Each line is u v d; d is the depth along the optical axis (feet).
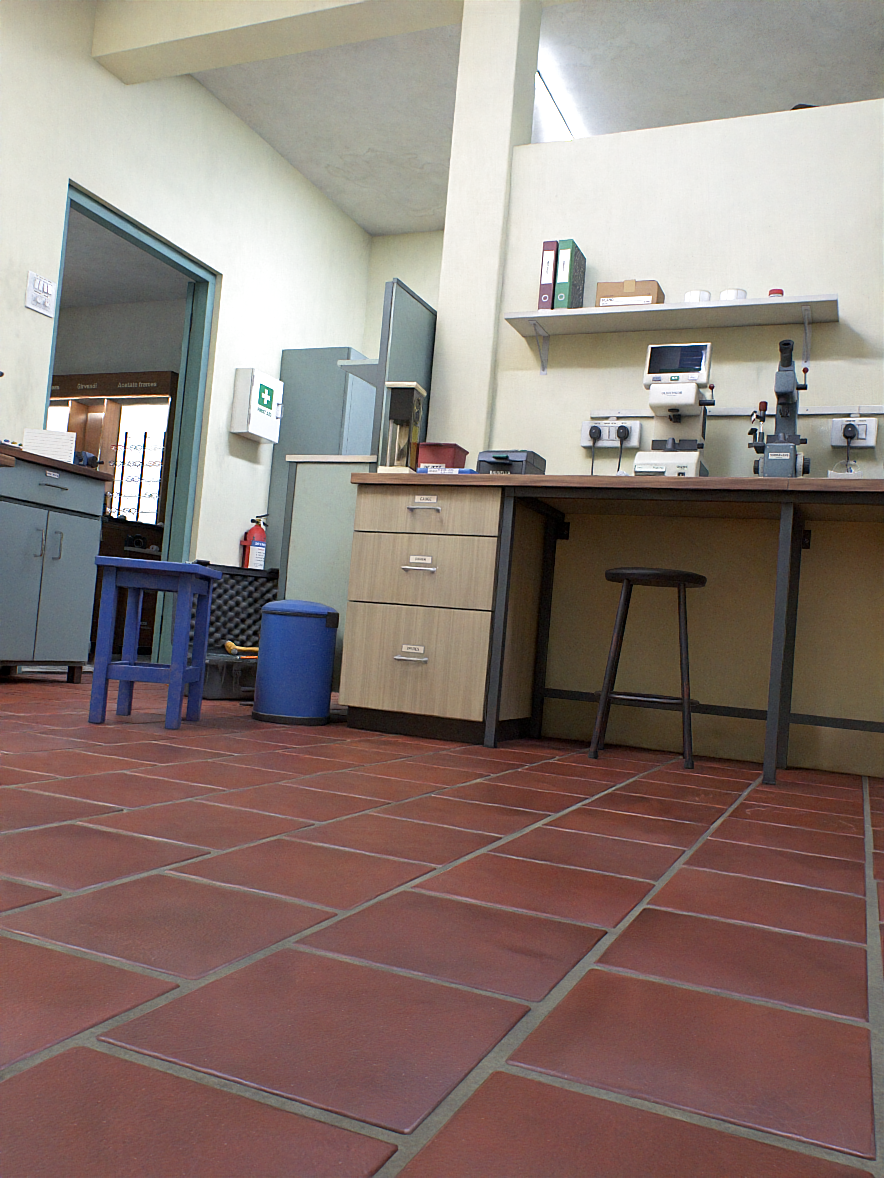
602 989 2.918
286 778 6.412
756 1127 2.134
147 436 27.512
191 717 9.421
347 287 21.349
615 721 10.615
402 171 18.966
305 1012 2.555
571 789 7.005
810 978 3.189
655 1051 2.493
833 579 9.855
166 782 5.873
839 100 15.378
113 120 14.665
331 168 19.090
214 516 17.505
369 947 3.126
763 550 10.142
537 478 9.196
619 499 9.050
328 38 13.260
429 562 9.657
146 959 2.848
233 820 4.925
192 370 17.172
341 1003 2.637
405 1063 2.300
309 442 18.734
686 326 10.535
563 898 3.942
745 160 10.514
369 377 10.872
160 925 3.169
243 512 18.308
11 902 3.275
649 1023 2.679
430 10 12.485
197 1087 2.100
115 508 27.252
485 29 11.699
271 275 18.680
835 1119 2.199
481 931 3.398
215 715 10.186
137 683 13.818
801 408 10.048
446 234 11.700
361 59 15.364
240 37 13.407
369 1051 2.350
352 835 4.804
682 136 10.806
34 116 13.316
